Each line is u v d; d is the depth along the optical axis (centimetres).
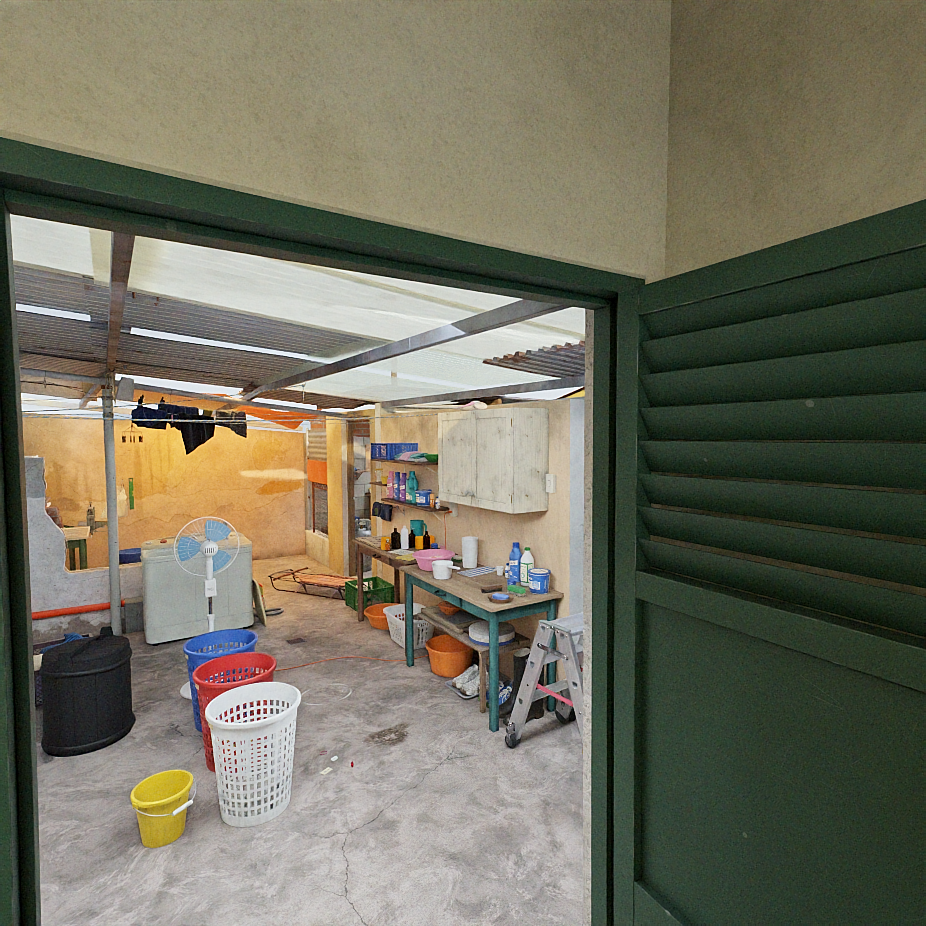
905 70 69.0
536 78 81.5
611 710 102.0
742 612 74.2
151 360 439.7
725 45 88.1
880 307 60.4
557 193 84.6
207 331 331.2
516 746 316.3
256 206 61.7
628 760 92.7
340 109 66.3
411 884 221.1
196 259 187.1
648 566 91.5
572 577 349.8
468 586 368.4
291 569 668.8
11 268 55.7
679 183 95.5
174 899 216.0
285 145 63.1
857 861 65.2
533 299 92.2
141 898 216.8
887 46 70.5
